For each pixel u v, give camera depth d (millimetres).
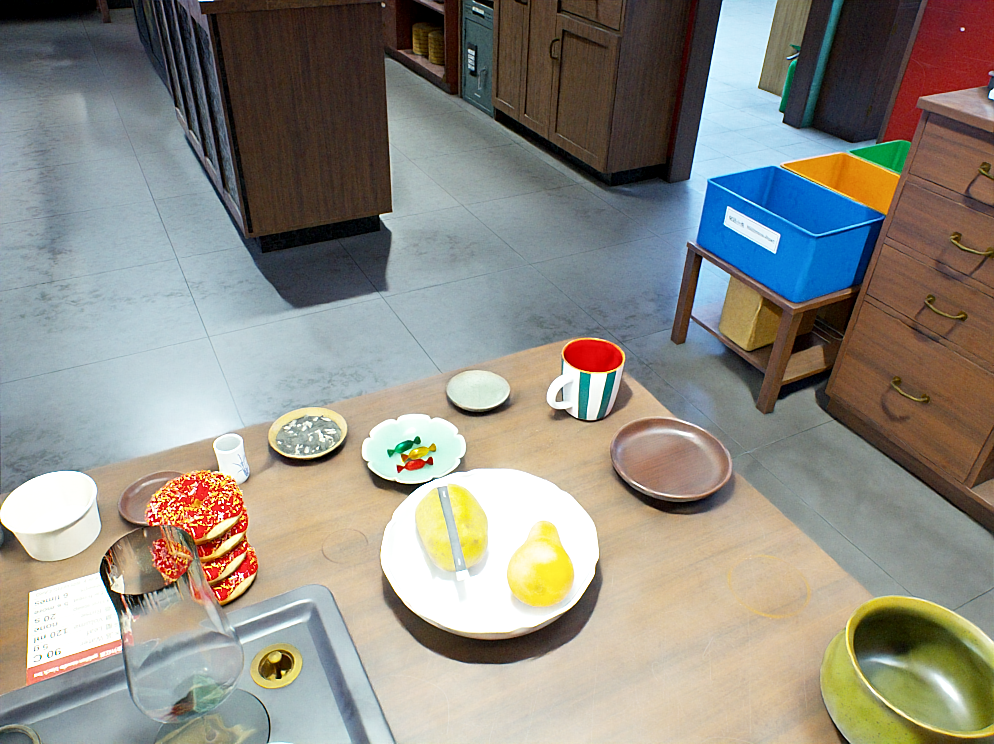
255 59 2589
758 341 2314
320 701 680
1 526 888
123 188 3465
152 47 4803
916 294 1884
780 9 4684
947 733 614
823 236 1950
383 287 2800
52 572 837
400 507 858
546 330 2592
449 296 2759
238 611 740
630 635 789
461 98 4668
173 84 3865
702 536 901
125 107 4386
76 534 843
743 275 2177
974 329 1775
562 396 1069
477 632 732
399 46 5216
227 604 809
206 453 996
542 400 1103
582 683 745
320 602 751
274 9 2534
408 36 5208
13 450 2054
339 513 917
